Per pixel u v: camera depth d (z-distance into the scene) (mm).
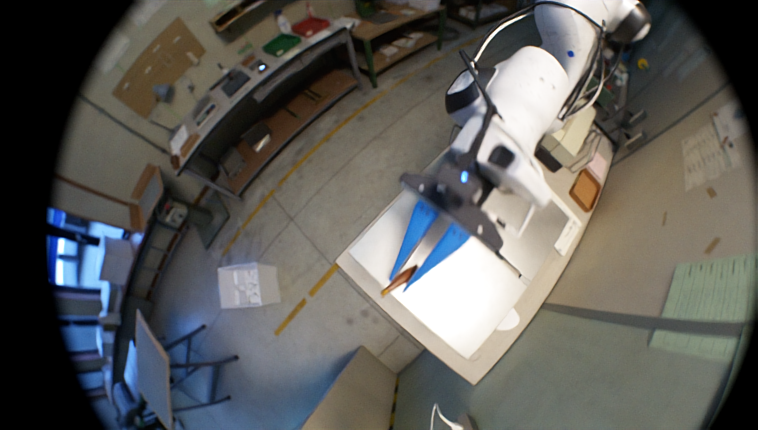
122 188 768
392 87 1907
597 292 450
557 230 422
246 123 1674
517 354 583
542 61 150
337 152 1757
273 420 1277
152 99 665
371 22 1361
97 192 508
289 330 1464
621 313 322
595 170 753
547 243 417
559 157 676
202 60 838
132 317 1178
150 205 865
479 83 163
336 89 1734
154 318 1444
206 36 709
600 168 755
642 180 479
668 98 391
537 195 166
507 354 629
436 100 1858
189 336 1179
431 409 689
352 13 1438
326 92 1719
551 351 460
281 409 1309
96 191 496
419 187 246
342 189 1683
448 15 2301
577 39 152
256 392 1335
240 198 1636
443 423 556
